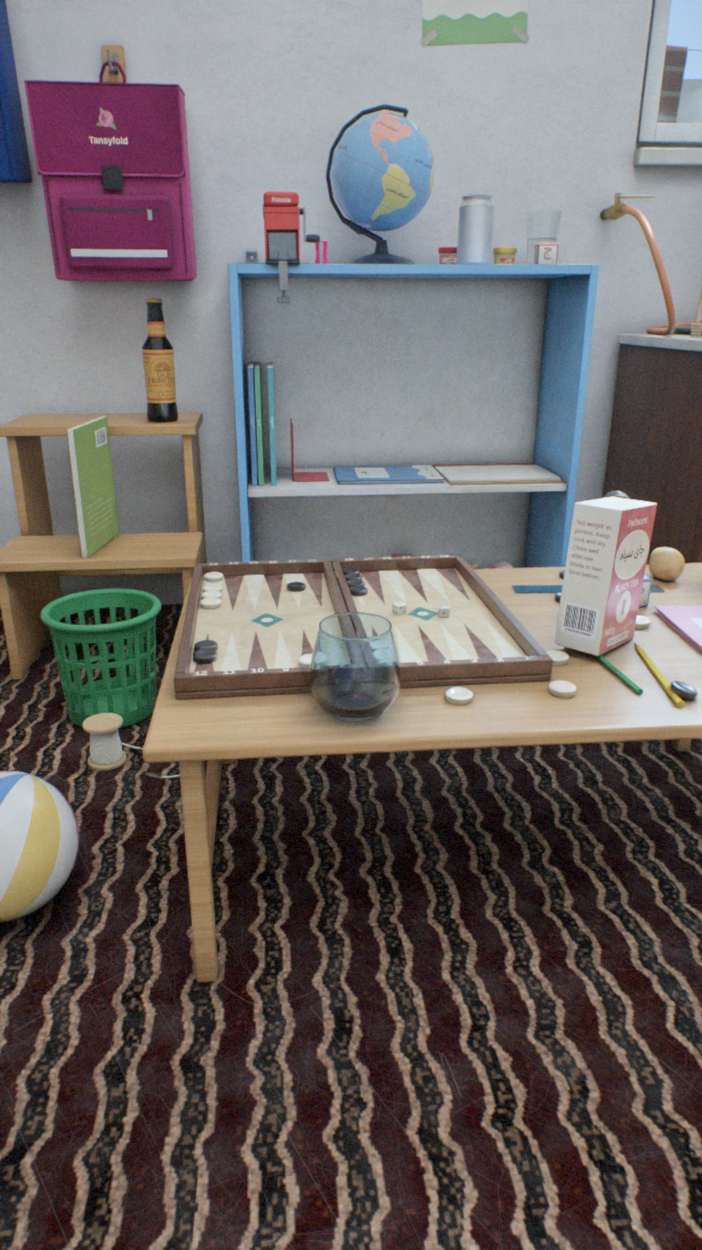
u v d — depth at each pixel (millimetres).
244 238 1730
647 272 1825
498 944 935
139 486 1895
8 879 887
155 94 1484
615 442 1896
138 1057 795
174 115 1501
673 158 1721
